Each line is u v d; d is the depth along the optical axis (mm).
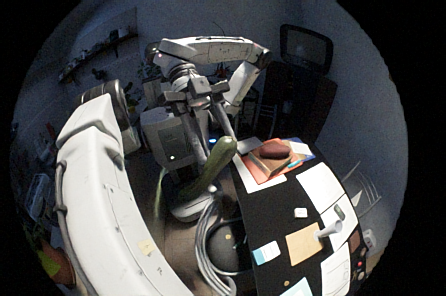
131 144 352
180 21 763
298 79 841
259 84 1420
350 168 706
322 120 1020
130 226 69
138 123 762
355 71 336
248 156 592
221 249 532
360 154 558
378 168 297
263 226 380
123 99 160
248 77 433
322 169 513
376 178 315
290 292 157
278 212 411
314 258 232
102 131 88
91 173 56
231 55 281
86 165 57
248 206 445
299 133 1141
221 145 203
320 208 364
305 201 422
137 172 708
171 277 67
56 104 680
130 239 58
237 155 622
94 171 58
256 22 780
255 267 274
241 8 644
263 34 898
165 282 53
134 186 645
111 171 84
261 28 837
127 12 463
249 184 498
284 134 1426
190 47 194
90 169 57
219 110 225
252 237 356
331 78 728
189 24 808
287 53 774
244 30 883
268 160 525
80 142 62
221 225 641
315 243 268
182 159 625
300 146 658
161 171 1195
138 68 1090
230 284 298
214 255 510
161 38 885
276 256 289
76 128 64
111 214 55
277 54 1084
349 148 715
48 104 502
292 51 730
